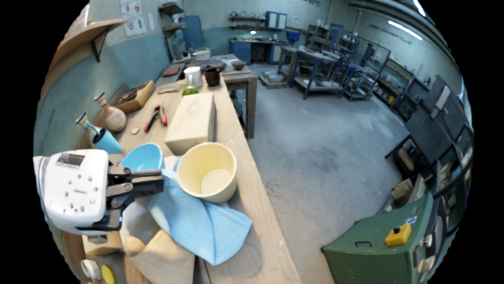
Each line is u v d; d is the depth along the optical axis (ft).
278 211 3.187
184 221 0.579
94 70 0.690
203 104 1.116
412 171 3.189
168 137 0.829
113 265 0.300
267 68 10.843
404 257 0.440
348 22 8.938
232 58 4.186
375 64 9.644
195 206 0.562
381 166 4.205
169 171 0.532
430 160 1.988
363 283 0.922
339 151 4.651
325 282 1.843
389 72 8.276
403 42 4.400
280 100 6.843
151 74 2.641
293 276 0.488
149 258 0.319
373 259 0.937
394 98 8.237
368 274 0.912
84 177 0.169
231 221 0.631
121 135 1.104
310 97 7.451
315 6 7.776
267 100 6.748
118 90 1.347
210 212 0.671
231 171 0.837
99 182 0.213
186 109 1.063
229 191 0.649
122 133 1.126
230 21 8.288
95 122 0.859
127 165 0.719
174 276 0.330
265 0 7.071
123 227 0.532
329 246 2.260
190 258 0.472
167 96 1.655
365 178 3.838
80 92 0.526
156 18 2.277
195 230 0.563
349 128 5.717
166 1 2.070
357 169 4.102
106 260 0.291
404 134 6.264
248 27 9.213
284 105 6.526
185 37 6.719
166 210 0.578
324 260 2.265
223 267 0.519
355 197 3.382
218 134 1.158
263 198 0.805
